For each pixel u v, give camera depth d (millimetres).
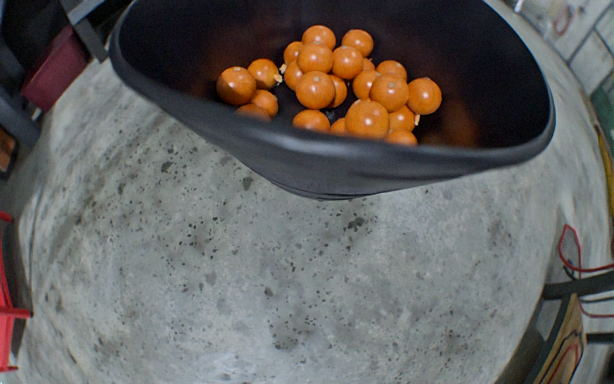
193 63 293
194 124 102
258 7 365
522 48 160
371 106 298
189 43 279
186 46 272
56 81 494
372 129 301
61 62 460
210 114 86
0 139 304
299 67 384
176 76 237
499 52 209
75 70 562
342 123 374
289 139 82
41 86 423
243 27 377
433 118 372
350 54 374
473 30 247
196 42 295
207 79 334
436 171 98
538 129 109
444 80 343
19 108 330
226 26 345
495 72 223
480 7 209
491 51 225
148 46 184
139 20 168
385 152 81
